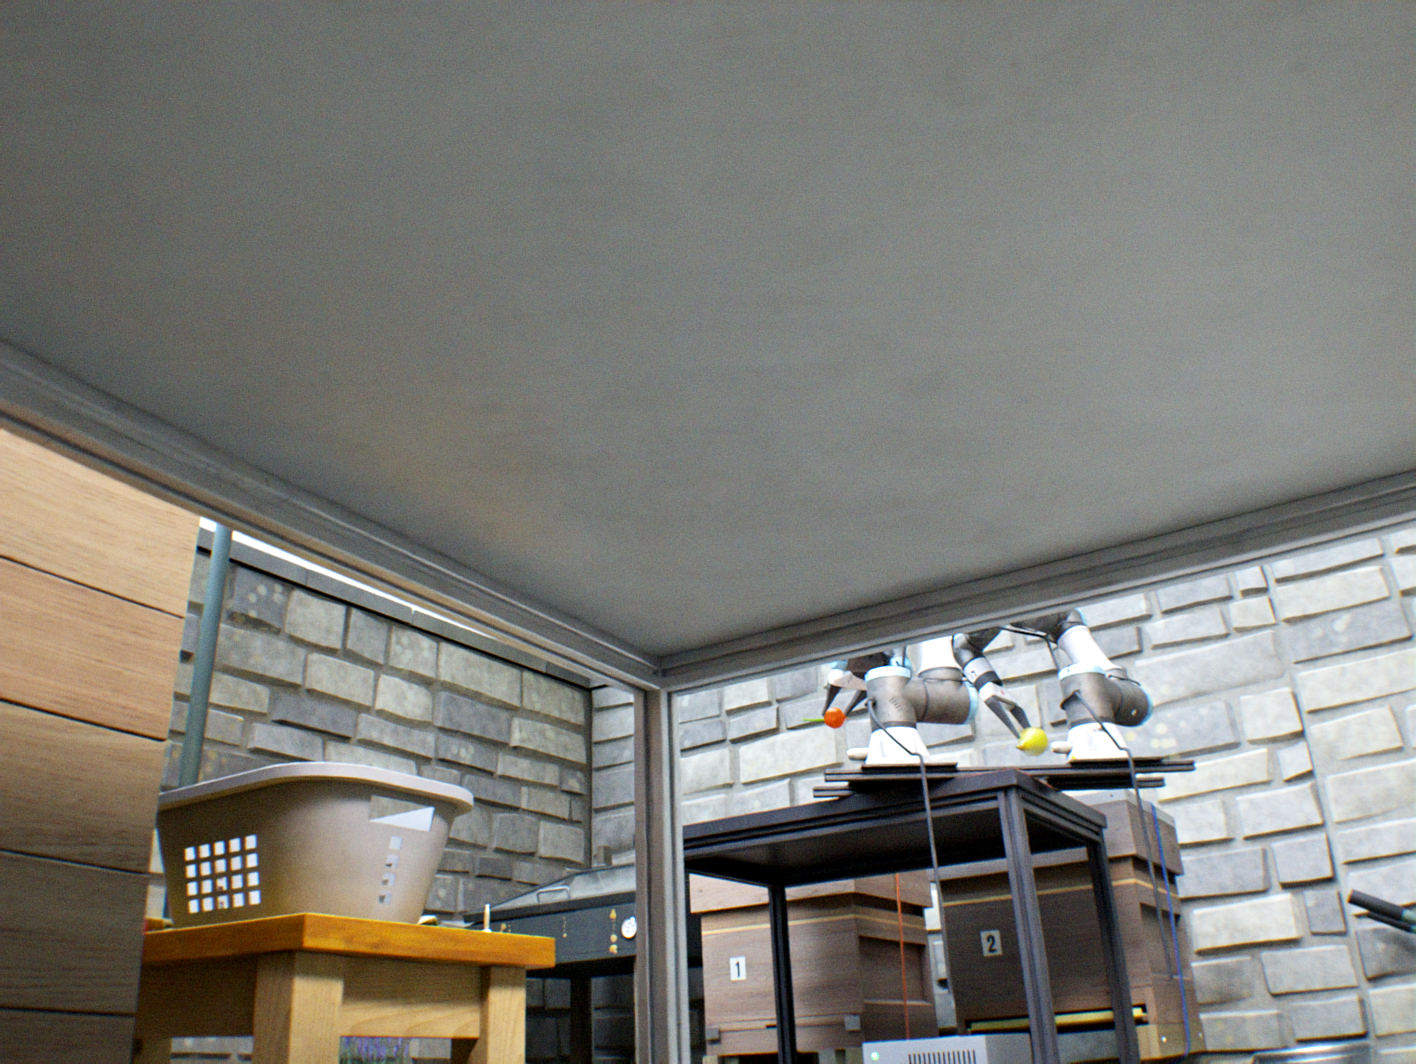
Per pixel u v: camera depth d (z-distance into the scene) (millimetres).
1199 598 3325
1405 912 2238
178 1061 2712
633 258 682
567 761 4295
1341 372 834
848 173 625
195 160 591
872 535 1057
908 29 539
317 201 626
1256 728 3117
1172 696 3277
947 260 697
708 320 741
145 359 751
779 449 901
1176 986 2587
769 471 933
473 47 537
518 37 533
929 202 650
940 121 594
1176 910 2782
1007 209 658
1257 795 3058
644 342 760
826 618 1243
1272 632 3183
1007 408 860
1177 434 909
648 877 1250
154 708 990
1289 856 2950
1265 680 3157
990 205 654
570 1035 3709
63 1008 843
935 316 749
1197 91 579
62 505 966
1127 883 2501
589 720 4500
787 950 2791
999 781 2053
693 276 700
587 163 610
